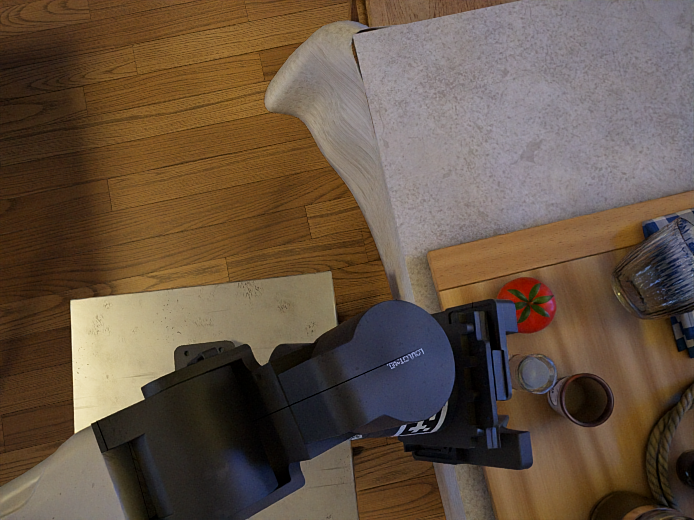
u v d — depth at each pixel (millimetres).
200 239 1458
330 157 879
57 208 1471
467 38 724
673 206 671
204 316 729
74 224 1465
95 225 1464
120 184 1481
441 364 291
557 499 621
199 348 713
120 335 725
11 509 296
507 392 362
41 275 1445
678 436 631
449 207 690
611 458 628
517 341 647
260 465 304
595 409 603
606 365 643
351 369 267
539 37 724
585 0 732
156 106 1514
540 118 707
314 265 1448
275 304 731
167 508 288
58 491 292
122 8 1558
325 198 1475
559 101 711
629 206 672
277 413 307
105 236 1460
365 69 718
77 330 726
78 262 1450
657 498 614
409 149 701
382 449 1378
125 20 1552
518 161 699
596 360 644
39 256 1452
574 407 631
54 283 1441
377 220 856
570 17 728
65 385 1402
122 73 1529
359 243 1456
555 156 700
